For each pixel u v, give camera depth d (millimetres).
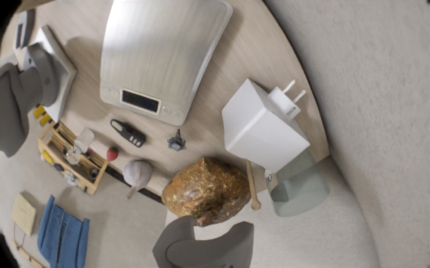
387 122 63
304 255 225
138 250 1188
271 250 280
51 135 823
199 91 180
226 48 149
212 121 209
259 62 160
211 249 114
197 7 103
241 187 238
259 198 400
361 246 152
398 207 60
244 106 145
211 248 116
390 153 69
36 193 502
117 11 89
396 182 64
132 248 1148
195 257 101
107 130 205
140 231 1371
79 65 130
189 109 195
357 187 190
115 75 133
